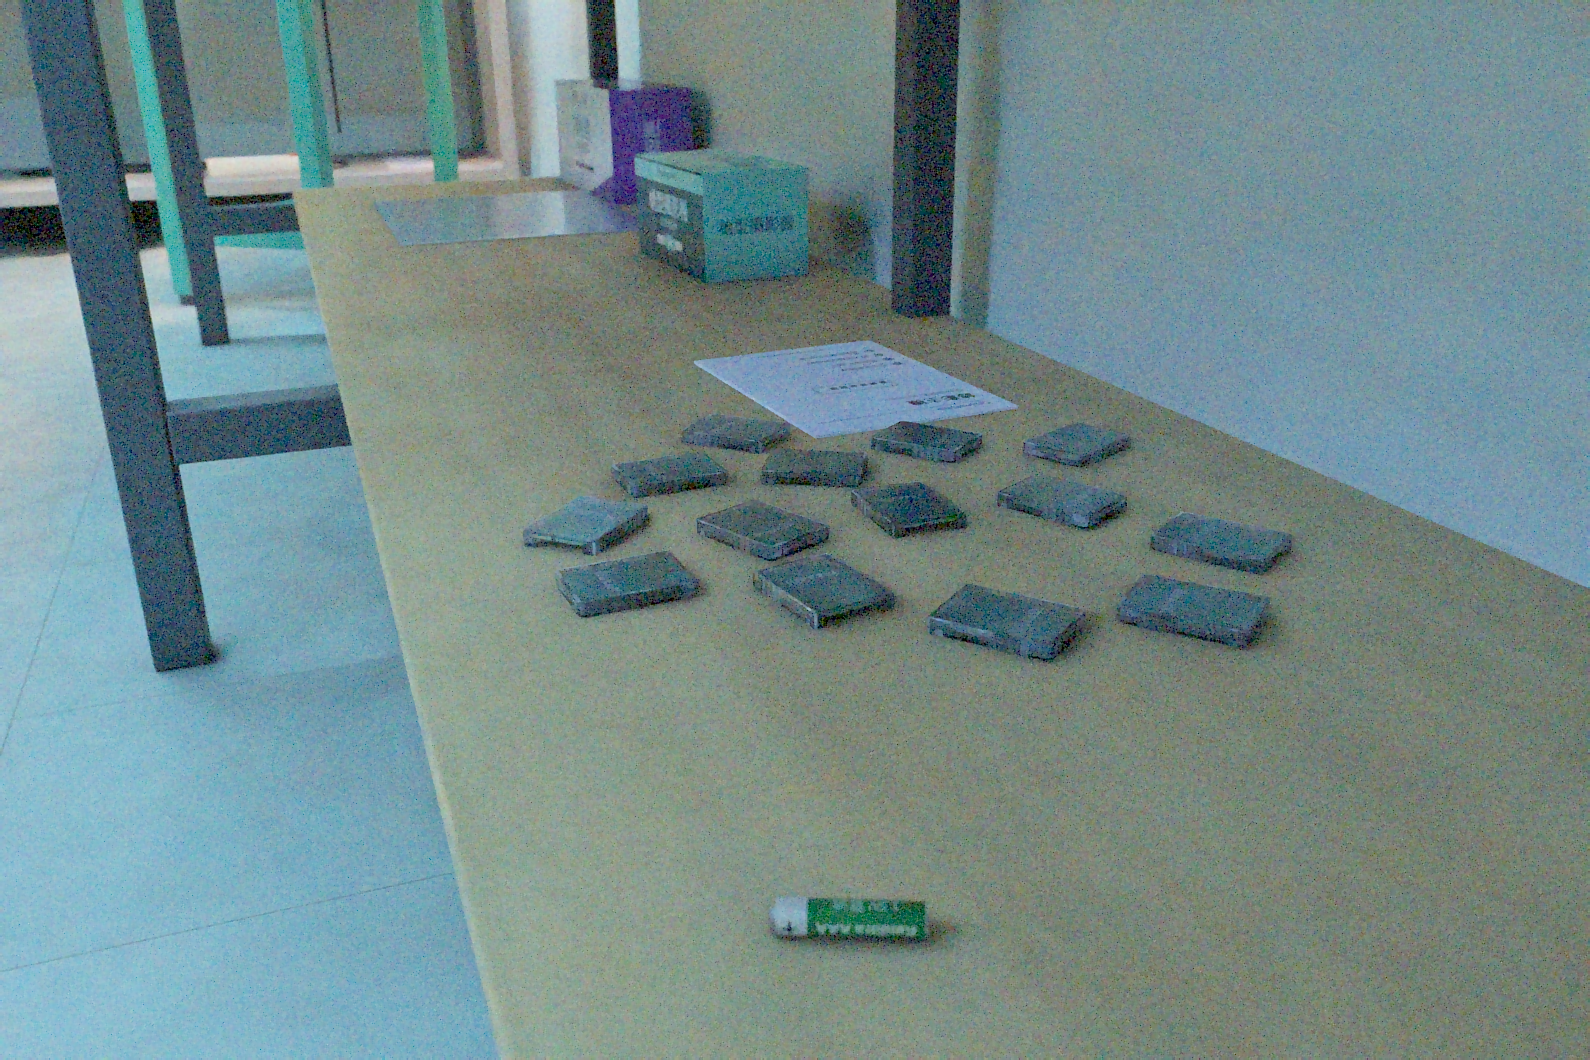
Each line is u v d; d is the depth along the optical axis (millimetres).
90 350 921
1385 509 697
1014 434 825
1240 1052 336
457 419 867
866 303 1198
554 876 407
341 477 1434
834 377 949
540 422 859
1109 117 970
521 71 3108
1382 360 758
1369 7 731
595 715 500
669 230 1358
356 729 928
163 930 726
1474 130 679
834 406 879
